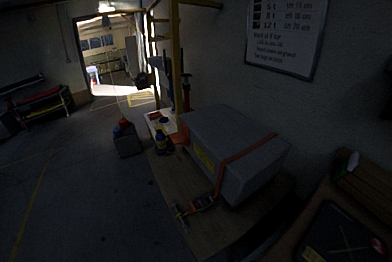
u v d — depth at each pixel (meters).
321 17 0.353
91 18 2.284
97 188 1.175
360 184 0.280
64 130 2.067
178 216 0.569
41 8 1.432
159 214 1.039
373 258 0.140
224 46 0.939
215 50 1.041
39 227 0.670
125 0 2.404
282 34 0.539
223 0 0.754
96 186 1.193
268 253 0.237
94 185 1.199
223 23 0.853
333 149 0.496
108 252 0.698
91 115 2.571
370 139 0.335
